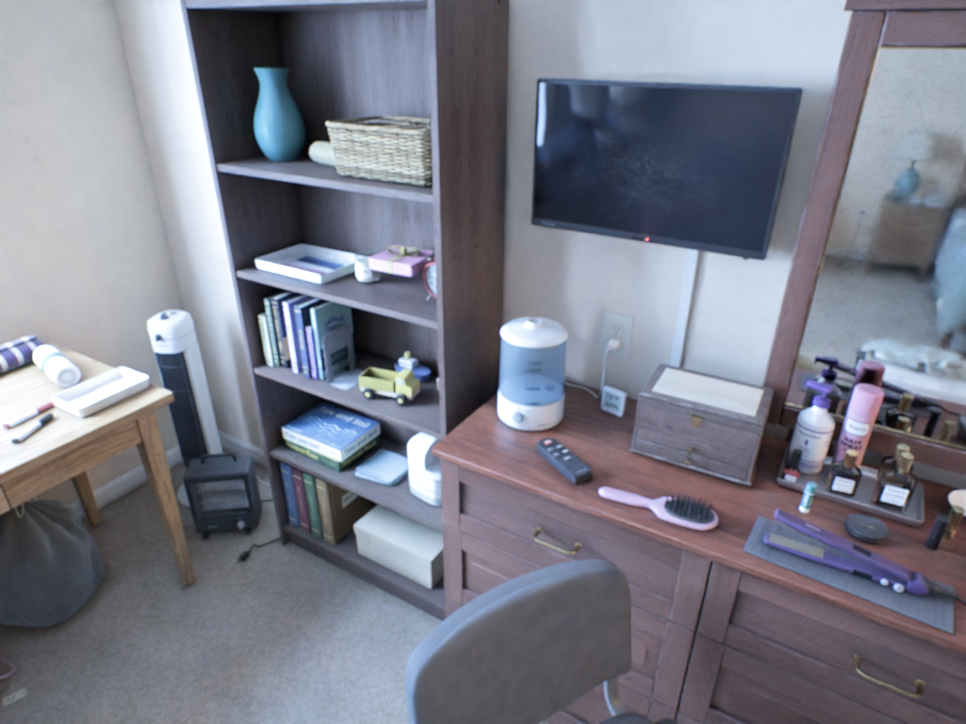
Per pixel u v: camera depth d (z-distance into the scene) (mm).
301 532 2326
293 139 1749
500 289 1752
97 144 2236
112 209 2336
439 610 2068
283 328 1987
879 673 1125
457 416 1718
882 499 1271
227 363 2682
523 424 1531
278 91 1705
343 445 2076
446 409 1656
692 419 1348
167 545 2388
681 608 1292
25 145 2050
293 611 2115
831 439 1476
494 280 1709
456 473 1488
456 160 1418
